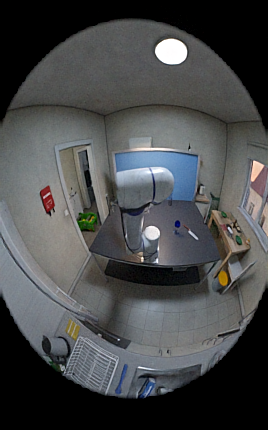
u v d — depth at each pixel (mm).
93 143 1844
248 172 655
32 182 634
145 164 1711
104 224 1481
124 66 478
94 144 1886
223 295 727
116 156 1758
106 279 1481
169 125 1751
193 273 1209
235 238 857
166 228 1280
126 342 539
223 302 630
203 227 1150
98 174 2214
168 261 892
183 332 641
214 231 2014
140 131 2032
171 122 1698
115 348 292
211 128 1314
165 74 565
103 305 1169
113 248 1109
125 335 783
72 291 1262
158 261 903
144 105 1678
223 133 1173
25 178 510
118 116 1963
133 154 1675
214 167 1721
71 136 1189
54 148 908
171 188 349
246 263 545
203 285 1115
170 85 779
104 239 1232
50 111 598
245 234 745
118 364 186
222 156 1469
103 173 2436
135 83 843
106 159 2506
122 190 314
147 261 914
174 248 1004
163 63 384
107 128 2183
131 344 534
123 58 354
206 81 343
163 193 346
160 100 1359
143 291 1363
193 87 607
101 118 1926
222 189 1785
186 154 1415
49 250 928
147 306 1144
